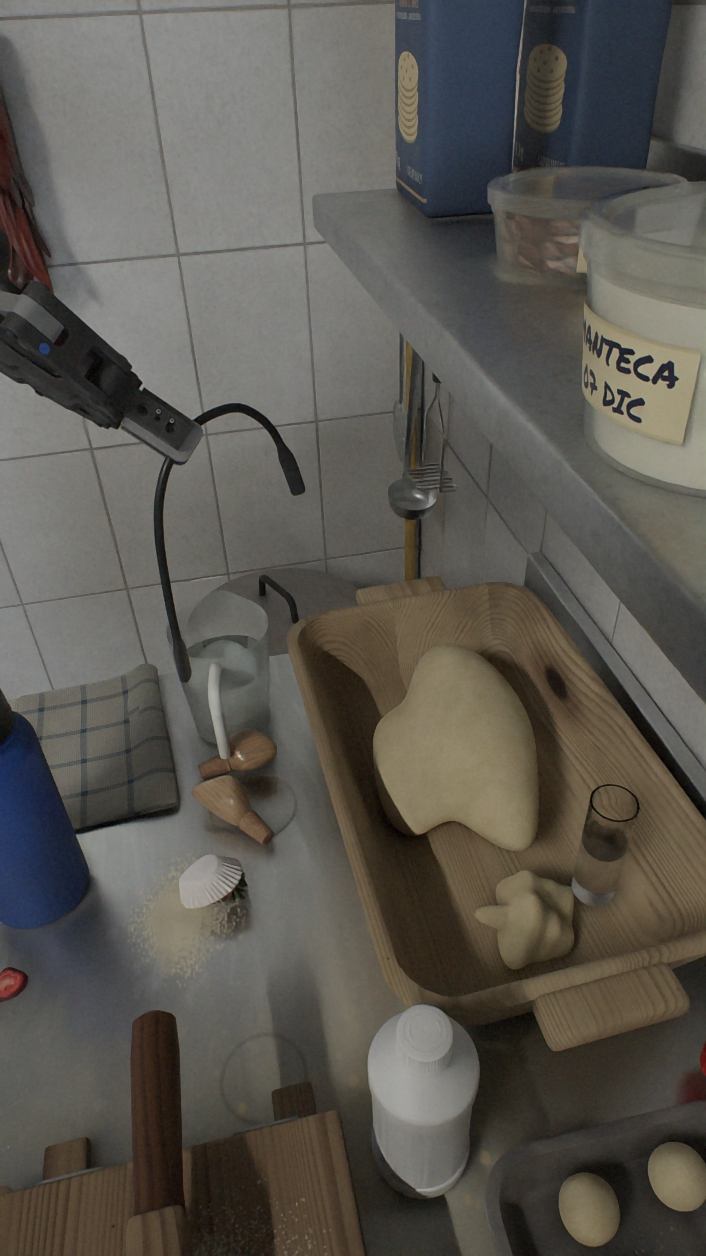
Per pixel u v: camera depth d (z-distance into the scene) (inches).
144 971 28.32
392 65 46.07
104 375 15.22
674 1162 21.89
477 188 23.77
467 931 28.36
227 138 46.44
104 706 38.67
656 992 23.04
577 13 22.30
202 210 48.37
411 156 24.40
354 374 56.58
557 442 12.19
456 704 32.01
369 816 31.97
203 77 44.46
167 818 33.57
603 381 10.85
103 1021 26.98
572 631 37.31
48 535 58.80
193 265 50.07
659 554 9.76
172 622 18.78
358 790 32.33
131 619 64.76
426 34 21.45
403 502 52.77
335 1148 21.07
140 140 45.57
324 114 46.77
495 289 18.39
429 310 17.35
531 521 42.48
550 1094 24.78
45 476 56.10
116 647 66.07
